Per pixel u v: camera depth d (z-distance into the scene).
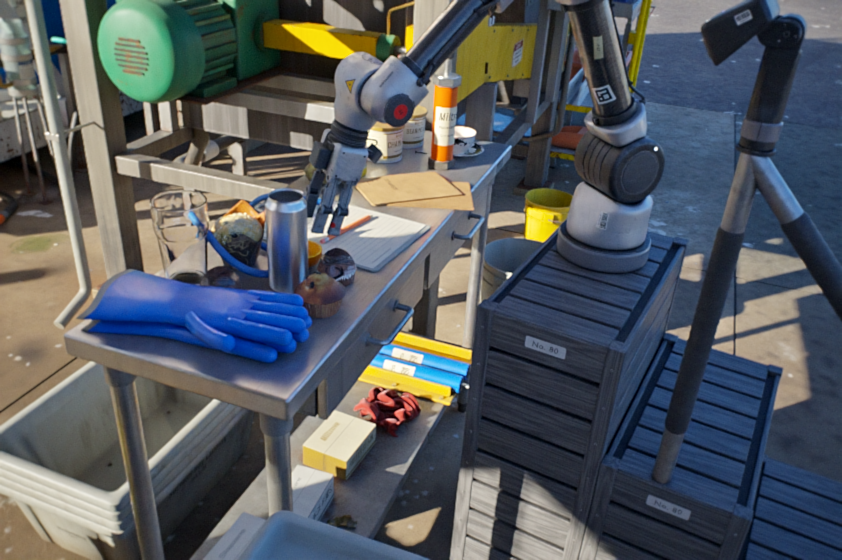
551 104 3.762
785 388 2.587
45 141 3.839
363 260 1.344
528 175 3.973
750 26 0.887
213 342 1.031
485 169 1.807
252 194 2.435
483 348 1.303
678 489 1.238
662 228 3.732
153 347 1.080
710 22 0.908
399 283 1.332
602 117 1.307
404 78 1.096
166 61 2.085
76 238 2.537
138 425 1.210
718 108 5.834
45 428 1.815
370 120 1.182
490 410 1.356
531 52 3.529
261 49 2.504
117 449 2.008
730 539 1.214
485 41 2.714
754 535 1.461
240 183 2.432
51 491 1.602
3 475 1.648
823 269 0.980
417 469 2.136
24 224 3.366
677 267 1.518
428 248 1.456
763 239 3.686
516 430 1.356
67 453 1.884
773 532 1.470
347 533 0.871
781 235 3.741
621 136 1.296
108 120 2.519
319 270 1.261
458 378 2.049
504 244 2.679
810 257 0.981
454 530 1.534
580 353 1.212
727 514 1.200
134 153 2.610
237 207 1.319
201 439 1.794
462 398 2.339
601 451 1.269
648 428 1.380
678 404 1.168
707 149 4.902
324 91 2.579
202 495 1.974
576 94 4.379
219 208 3.639
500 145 1.974
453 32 1.104
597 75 1.252
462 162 1.841
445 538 1.921
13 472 1.626
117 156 2.574
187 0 2.215
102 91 2.464
